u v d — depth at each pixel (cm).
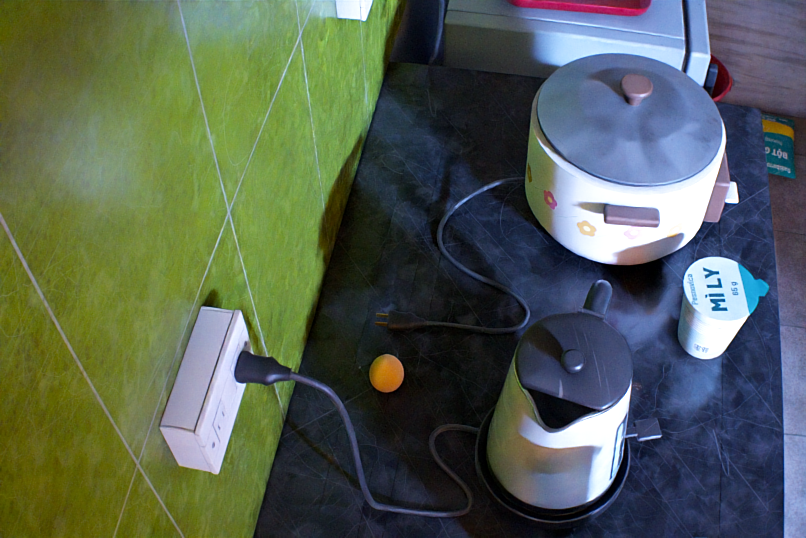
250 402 97.6
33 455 51.9
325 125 115.0
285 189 100.9
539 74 158.8
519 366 91.6
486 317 121.6
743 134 140.6
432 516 105.2
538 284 124.5
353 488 107.8
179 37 66.0
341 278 126.0
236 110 81.3
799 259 228.3
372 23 134.7
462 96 146.6
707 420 111.3
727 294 109.7
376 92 145.1
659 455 108.8
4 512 48.7
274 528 104.9
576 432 90.5
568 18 153.5
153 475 71.9
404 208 133.0
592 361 91.0
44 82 48.1
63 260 53.4
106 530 63.5
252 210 90.1
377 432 112.1
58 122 50.5
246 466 98.7
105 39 54.5
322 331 121.0
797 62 244.2
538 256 127.3
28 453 51.3
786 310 219.0
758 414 111.4
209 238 79.0
